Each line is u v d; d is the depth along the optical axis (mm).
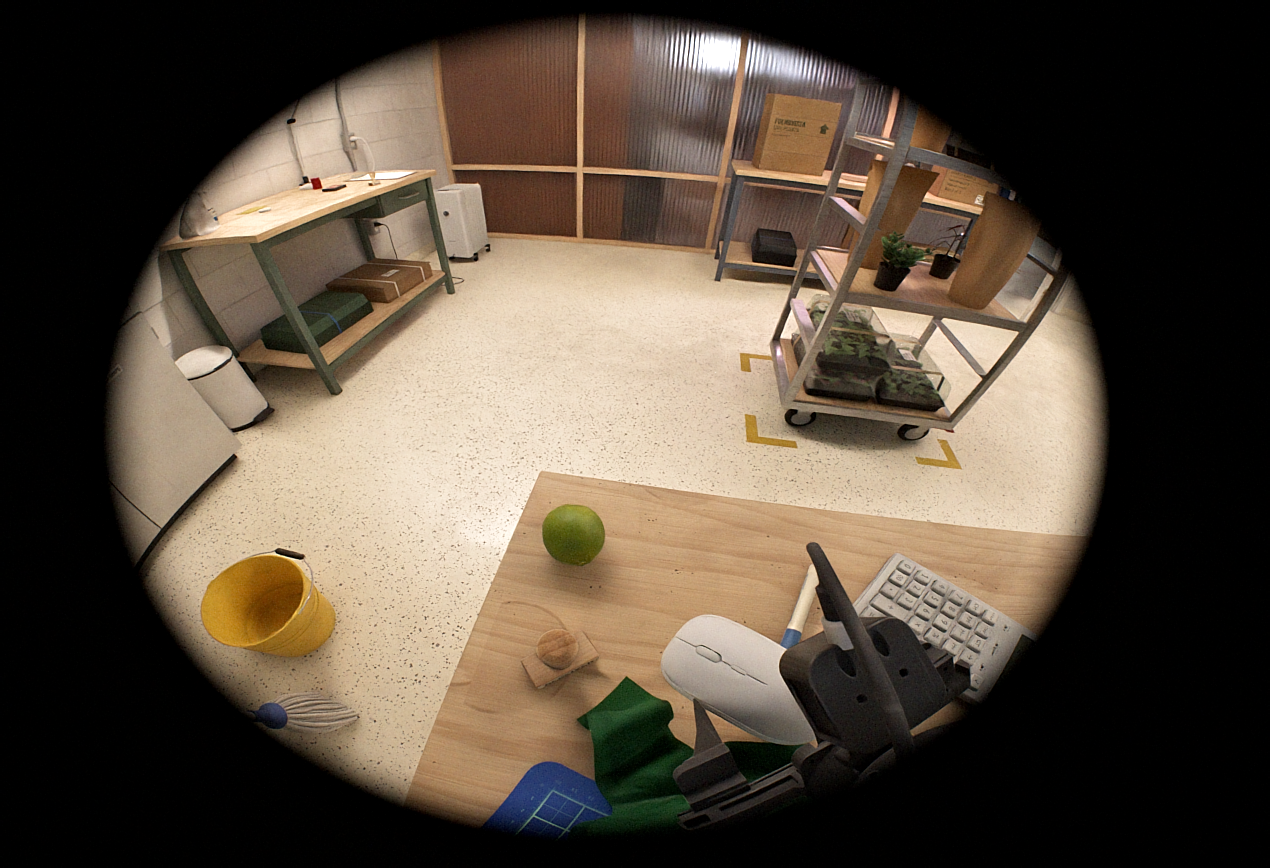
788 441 1723
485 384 1962
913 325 2633
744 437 1735
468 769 262
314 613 969
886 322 2638
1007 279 1171
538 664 312
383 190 1791
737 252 3044
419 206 3021
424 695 963
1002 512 1448
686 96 17475
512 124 2988
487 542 1319
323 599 1052
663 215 4427
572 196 3385
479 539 1327
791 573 396
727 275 3116
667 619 359
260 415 1685
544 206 3486
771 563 404
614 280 2959
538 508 447
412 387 1928
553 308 2589
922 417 1593
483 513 1404
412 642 1066
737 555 411
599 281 2937
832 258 1561
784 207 5136
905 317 2721
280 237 1377
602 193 3328
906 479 1575
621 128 2913
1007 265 1123
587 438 1701
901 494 1516
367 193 1698
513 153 3167
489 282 2878
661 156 8655
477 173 3333
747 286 2968
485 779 257
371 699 942
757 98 9102
